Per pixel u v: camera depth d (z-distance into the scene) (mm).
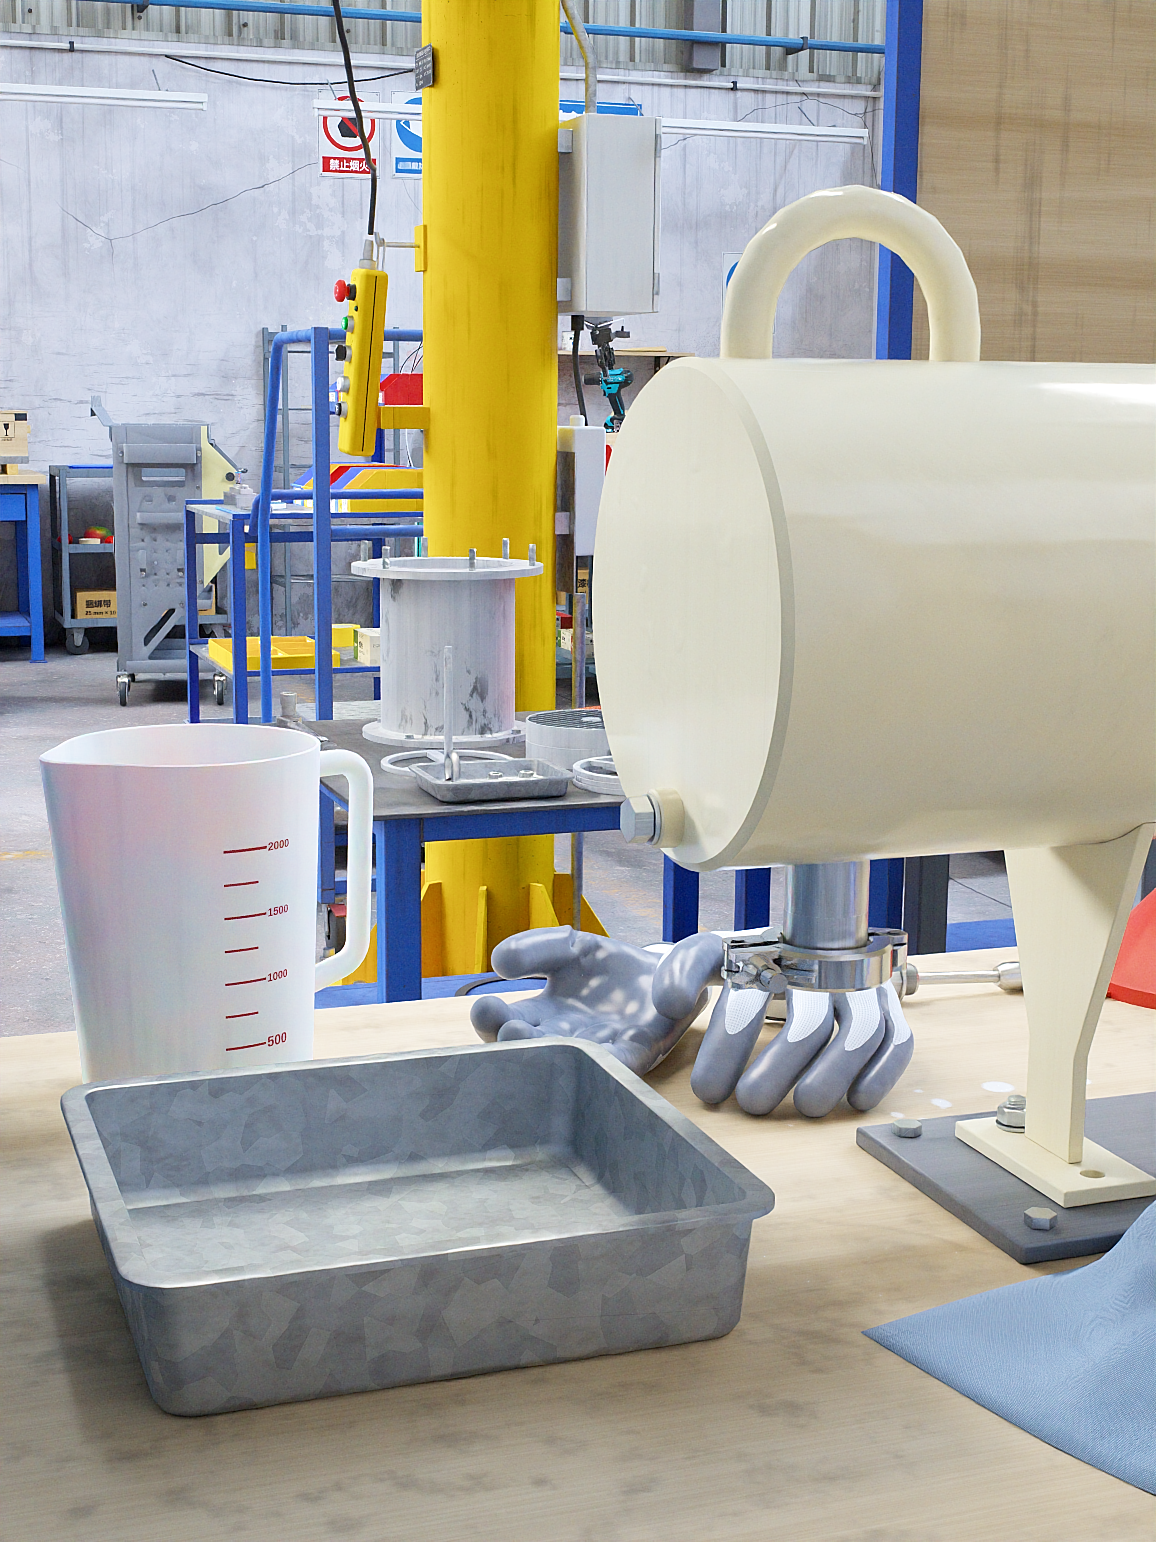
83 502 9681
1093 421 873
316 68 9705
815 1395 800
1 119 9290
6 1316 862
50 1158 1040
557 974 1212
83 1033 1099
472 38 3625
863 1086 1108
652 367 10488
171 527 7784
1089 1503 722
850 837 870
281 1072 991
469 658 3228
